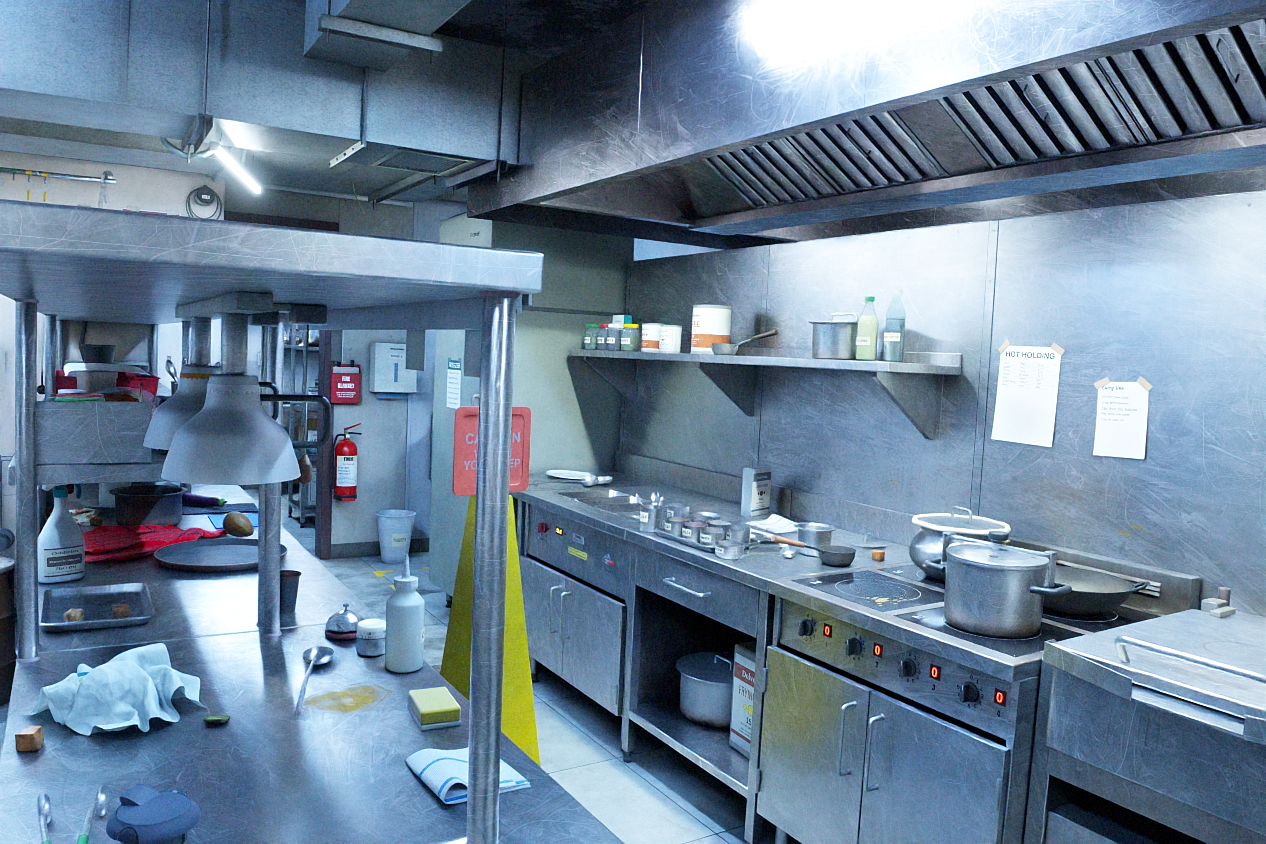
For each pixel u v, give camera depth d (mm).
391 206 6138
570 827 1165
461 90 3595
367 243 768
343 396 6021
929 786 2084
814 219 3691
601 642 3377
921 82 1953
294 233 736
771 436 3776
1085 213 2595
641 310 4630
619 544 3332
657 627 3339
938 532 2590
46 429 1662
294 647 1802
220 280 867
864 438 3334
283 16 3215
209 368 1502
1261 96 2063
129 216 671
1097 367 2566
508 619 2625
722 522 3124
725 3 2541
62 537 2153
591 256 4649
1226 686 1613
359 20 2877
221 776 1247
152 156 3980
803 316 3613
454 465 2556
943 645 2050
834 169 3236
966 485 2951
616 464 4785
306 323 1358
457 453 2560
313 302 1278
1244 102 2103
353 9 2781
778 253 3740
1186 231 2349
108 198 4492
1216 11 1429
